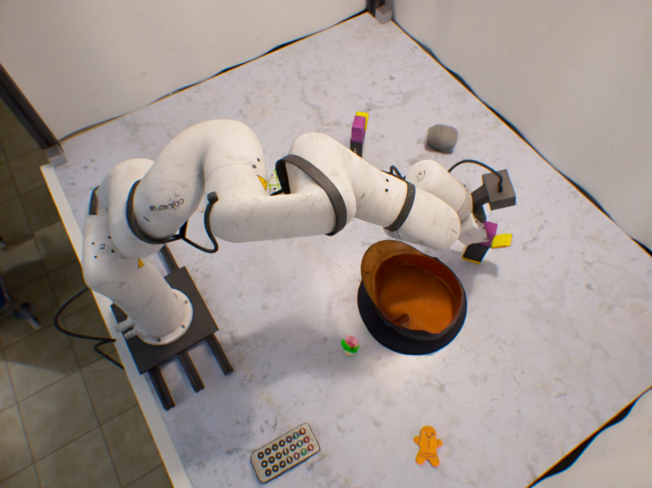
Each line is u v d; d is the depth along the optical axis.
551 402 0.963
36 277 1.960
